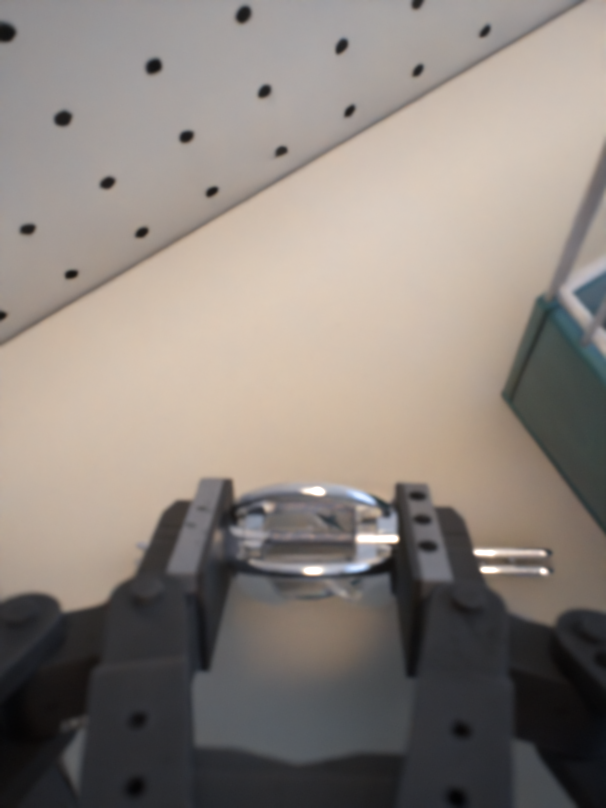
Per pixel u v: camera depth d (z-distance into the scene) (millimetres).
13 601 107
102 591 190
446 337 199
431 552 124
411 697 170
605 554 174
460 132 220
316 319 206
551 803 159
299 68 192
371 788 80
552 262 201
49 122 165
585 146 212
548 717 105
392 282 207
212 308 213
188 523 132
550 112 217
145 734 80
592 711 102
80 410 208
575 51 223
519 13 221
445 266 206
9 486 204
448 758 77
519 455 185
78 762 177
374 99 219
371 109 222
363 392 197
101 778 74
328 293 208
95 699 84
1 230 185
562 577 174
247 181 220
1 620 105
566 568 174
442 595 112
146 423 204
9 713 106
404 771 76
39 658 102
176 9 158
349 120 221
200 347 209
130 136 181
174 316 214
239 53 177
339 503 131
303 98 202
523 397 173
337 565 125
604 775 103
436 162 218
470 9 208
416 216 212
